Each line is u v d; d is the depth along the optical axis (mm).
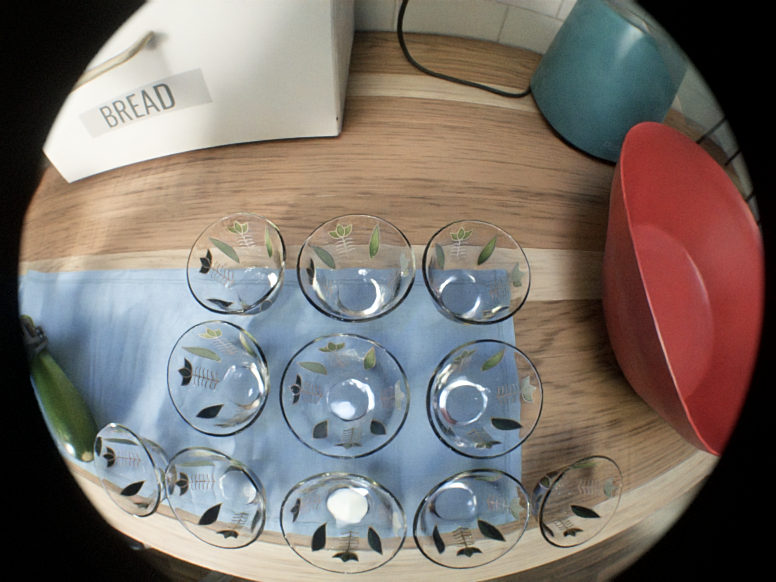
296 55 195
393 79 331
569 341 236
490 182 283
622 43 178
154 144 251
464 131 305
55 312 207
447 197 274
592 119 262
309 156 282
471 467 199
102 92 167
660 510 878
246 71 201
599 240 272
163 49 156
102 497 153
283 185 269
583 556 832
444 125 307
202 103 221
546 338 236
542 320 241
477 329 234
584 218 279
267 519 175
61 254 232
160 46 152
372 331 230
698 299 239
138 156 259
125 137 229
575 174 299
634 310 140
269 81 215
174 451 185
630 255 140
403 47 324
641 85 202
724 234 209
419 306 238
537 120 324
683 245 251
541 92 306
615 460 200
